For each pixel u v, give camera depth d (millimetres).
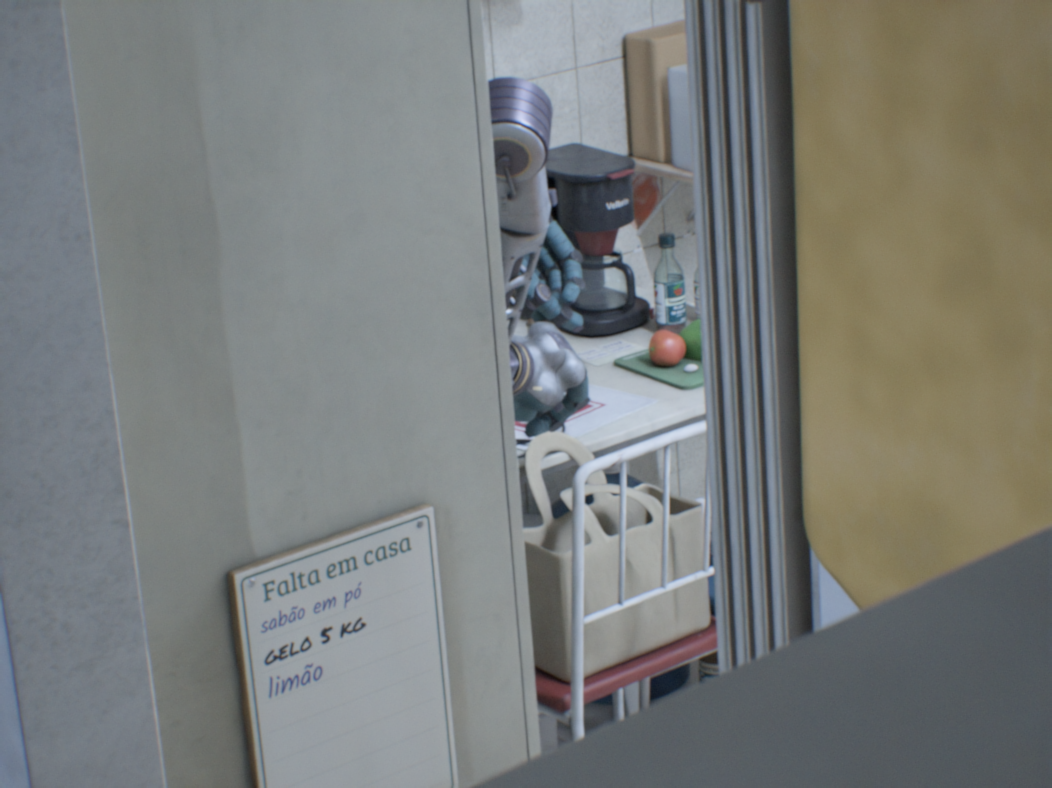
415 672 2499
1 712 2216
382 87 2341
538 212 3514
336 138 2323
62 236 2103
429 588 2486
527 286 3658
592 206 4936
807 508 1181
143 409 2265
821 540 1176
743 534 1333
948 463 1097
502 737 2602
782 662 358
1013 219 1031
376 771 2497
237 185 2272
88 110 2168
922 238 1075
